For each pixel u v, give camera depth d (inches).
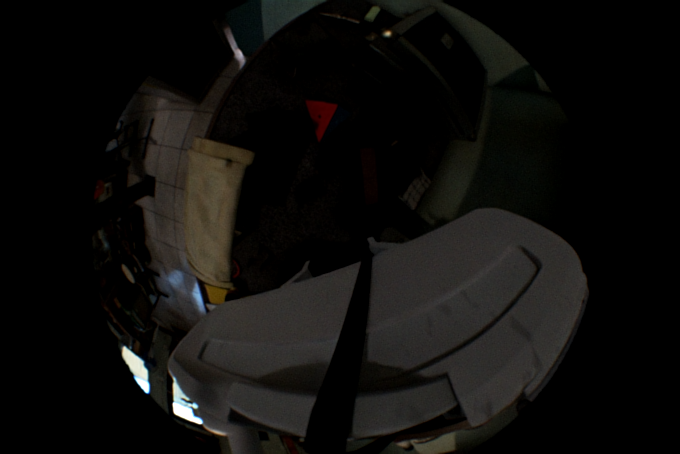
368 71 6.27
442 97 5.40
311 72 6.09
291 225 11.78
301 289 2.42
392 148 10.87
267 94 6.12
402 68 4.69
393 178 12.85
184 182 24.01
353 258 15.94
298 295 2.27
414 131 11.00
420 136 11.43
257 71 4.61
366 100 8.23
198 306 43.42
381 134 10.39
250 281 12.85
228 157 3.27
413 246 2.28
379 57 4.36
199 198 3.46
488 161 8.41
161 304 31.58
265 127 7.21
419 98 6.96
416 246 2.24
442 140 12.36
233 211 4.26
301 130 8.48
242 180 3.96
